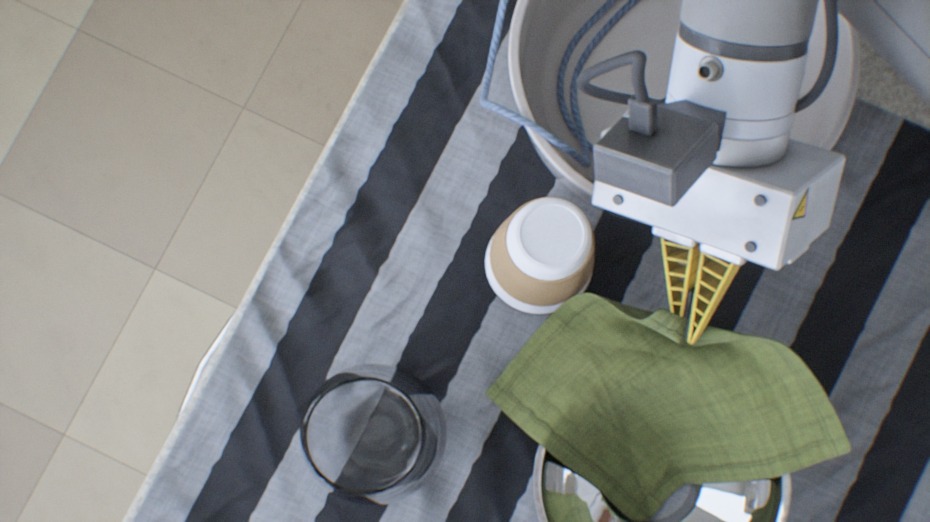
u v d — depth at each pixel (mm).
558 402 757
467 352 824
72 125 1765
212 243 1744
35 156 1760
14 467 1711
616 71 839
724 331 731
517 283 759
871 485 813
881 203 833
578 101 837
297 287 830
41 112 1767
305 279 830
